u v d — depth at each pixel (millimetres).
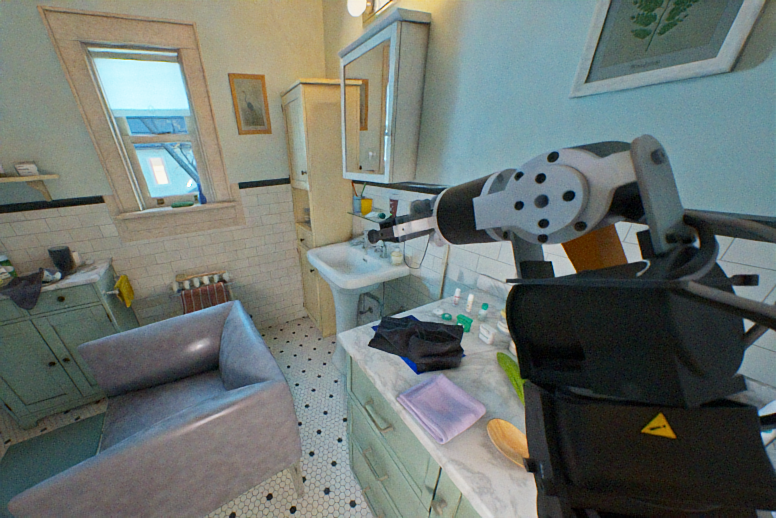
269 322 2406
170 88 1525
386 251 1536
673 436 124
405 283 1535
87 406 1730
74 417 1659
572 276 164
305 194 2036
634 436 128
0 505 1238
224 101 1642
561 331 158
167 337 1200
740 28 473
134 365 1158
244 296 2203
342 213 1833
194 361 1234
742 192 520
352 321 1698
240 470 906
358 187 1747
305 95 1453
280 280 2282
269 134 1815
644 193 133
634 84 596
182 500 827
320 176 1666
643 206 133
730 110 511
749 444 116
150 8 1364
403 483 748
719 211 547
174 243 1831
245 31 1552
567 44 695
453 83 1001
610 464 129
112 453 685
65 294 1405
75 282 1391
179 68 1568
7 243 1485
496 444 497
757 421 116
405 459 702
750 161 505
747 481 114
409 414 587
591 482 131
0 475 1357
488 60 874
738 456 116
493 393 624
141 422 1026
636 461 126
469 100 962
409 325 819
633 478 125
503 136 887
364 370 735
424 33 1030
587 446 133
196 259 1932
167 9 1389
